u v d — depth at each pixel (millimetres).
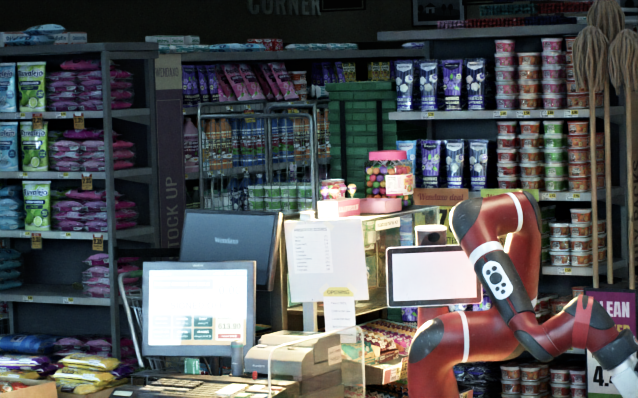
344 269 5673
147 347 5722
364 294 5644
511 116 8880
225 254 5854
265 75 11896
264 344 5561
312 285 5734
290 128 11897
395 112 9190
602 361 4460
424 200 9093
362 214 6031
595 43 8262
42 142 10347
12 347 10538
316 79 12430
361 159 9456
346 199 5957
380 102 9373
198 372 5594
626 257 9076
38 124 10276
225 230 5872
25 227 10447
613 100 9095
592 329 4441
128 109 10260
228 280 5683
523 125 8882
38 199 10383
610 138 9117
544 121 8833
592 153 8359
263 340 5573
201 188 9838
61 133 10472
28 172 10371
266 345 5533
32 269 10984
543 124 9288
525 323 4509
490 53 9405
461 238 4678
